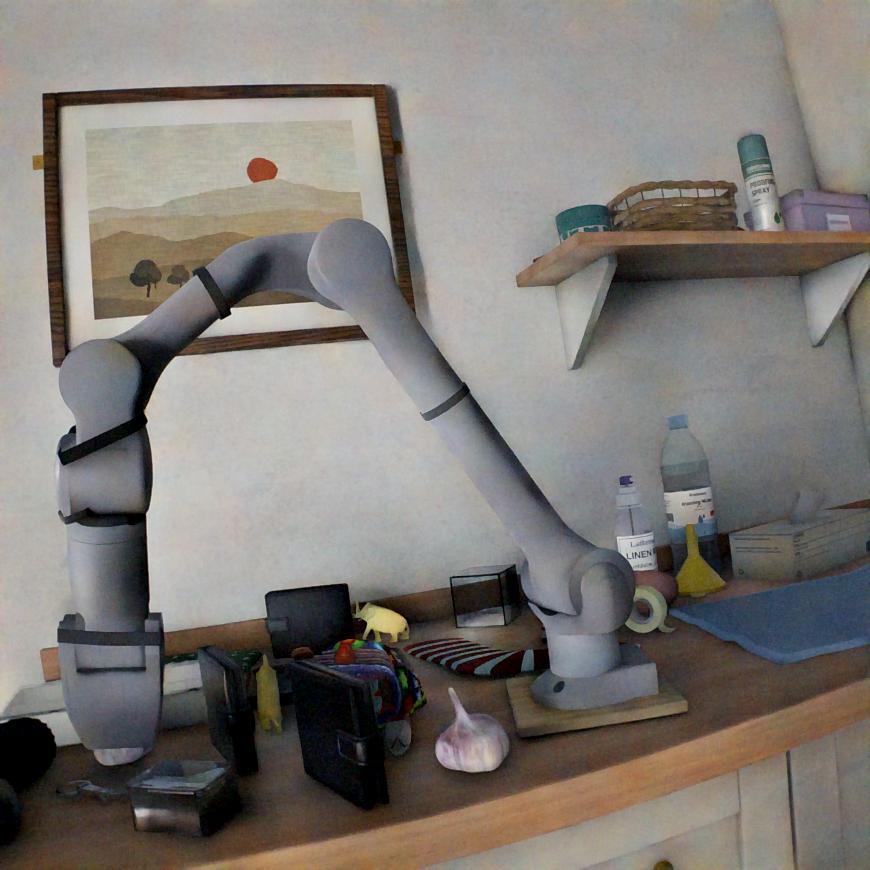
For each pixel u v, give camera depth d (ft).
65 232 3.551
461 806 1.605
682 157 4.669
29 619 3.356
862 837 2.068
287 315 3.815
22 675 3.315
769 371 4.668
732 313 4.634
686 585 3.479
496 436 2.149
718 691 2.087
